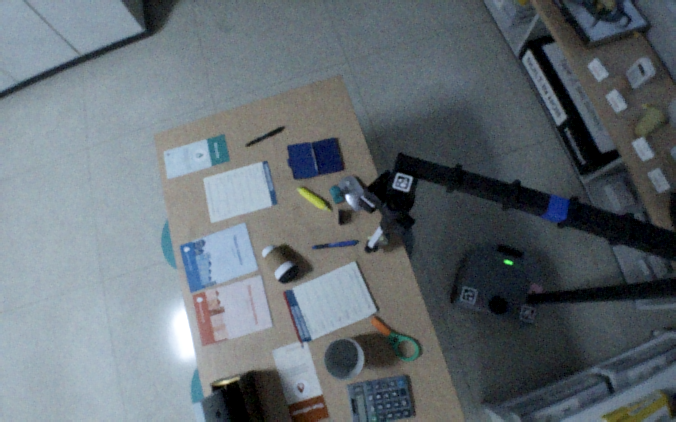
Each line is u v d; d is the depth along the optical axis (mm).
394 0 2203
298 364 999
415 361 980
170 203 1153
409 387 963
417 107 2000
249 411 886
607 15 1508
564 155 1867
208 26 2258
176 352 1754
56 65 2155
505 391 1599
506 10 1959
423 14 2160
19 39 1861
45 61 2074
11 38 1832
